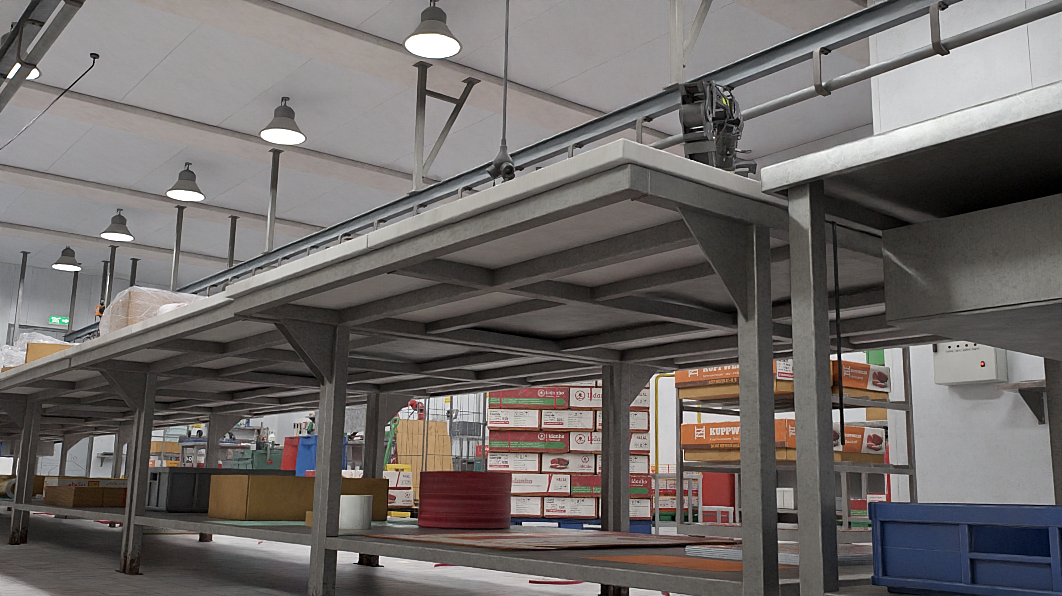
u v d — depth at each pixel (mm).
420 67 8626
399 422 10880
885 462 6143
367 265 2015
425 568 4407
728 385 4454
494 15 7903
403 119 10179
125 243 15633
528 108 9601
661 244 1758
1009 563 1270
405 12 7885
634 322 2854
